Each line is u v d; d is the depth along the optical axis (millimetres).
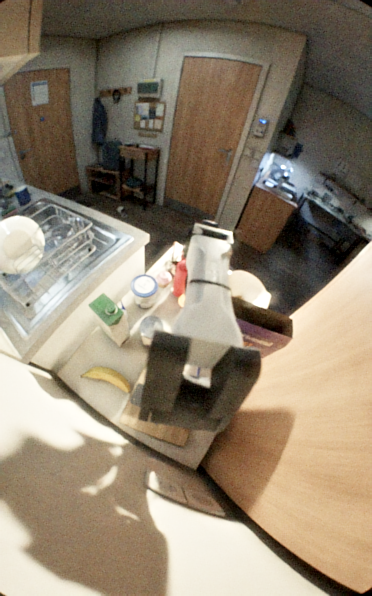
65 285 485
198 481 347
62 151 1658
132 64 939
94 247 556
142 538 77
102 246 600
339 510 65
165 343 128
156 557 54
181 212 2388
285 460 215
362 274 280
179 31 525
